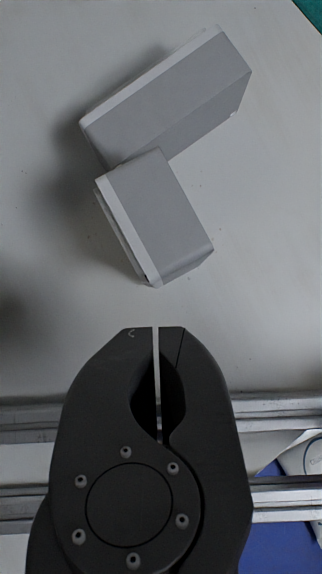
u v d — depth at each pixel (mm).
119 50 429
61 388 420
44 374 420
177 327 210
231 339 418
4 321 422
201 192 423
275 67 426
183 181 424
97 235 424
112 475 131
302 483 393
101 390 162
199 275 421
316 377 416
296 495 383
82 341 421
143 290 421
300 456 644
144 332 206
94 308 421
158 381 418
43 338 421
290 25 427
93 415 151
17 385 420
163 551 112
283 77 426
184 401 161
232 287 420
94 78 428
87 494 126
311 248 420
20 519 390
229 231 422
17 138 428
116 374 171
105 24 430
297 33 427
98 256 423
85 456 137
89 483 129
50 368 420
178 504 123
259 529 672
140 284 421
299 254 420
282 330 418
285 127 424
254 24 428
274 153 423
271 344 418
